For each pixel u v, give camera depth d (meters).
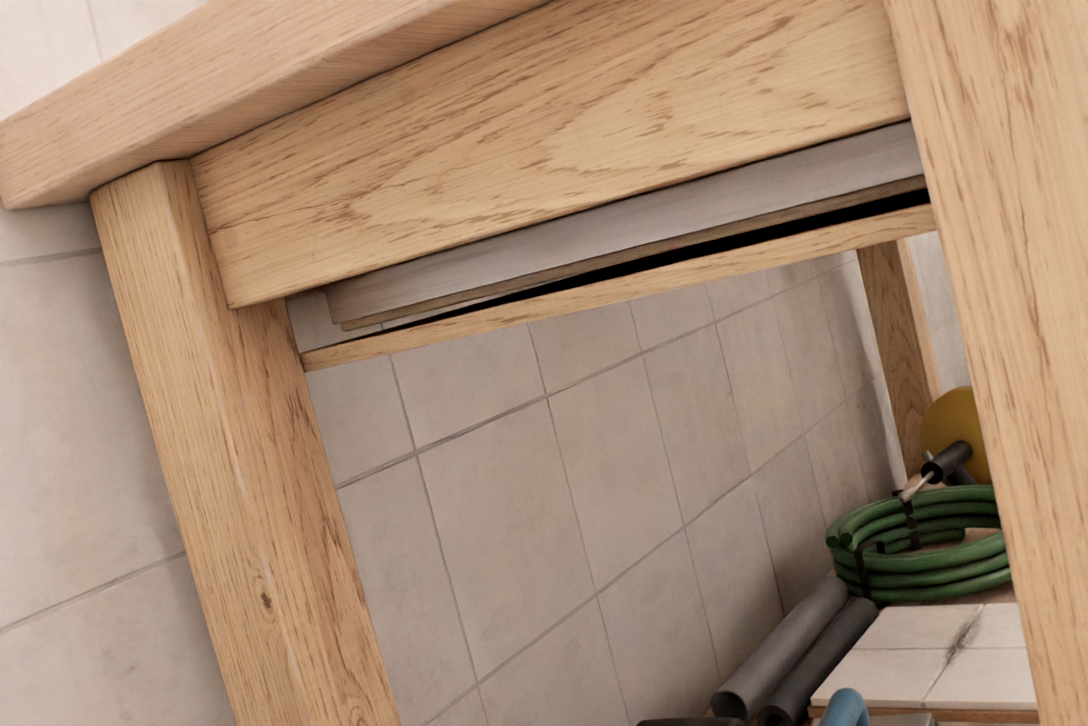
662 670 1.154
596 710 1.045
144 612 0.672
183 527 0.655
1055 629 0.392
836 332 1.749
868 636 1.098
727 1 0.437
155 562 0.685
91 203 0.644
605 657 1.072
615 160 0.478
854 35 0.412
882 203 0.691
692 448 1.288
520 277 0.593
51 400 0.645
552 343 1.087
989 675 0.941
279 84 0.504
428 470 0.909
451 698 0.884
